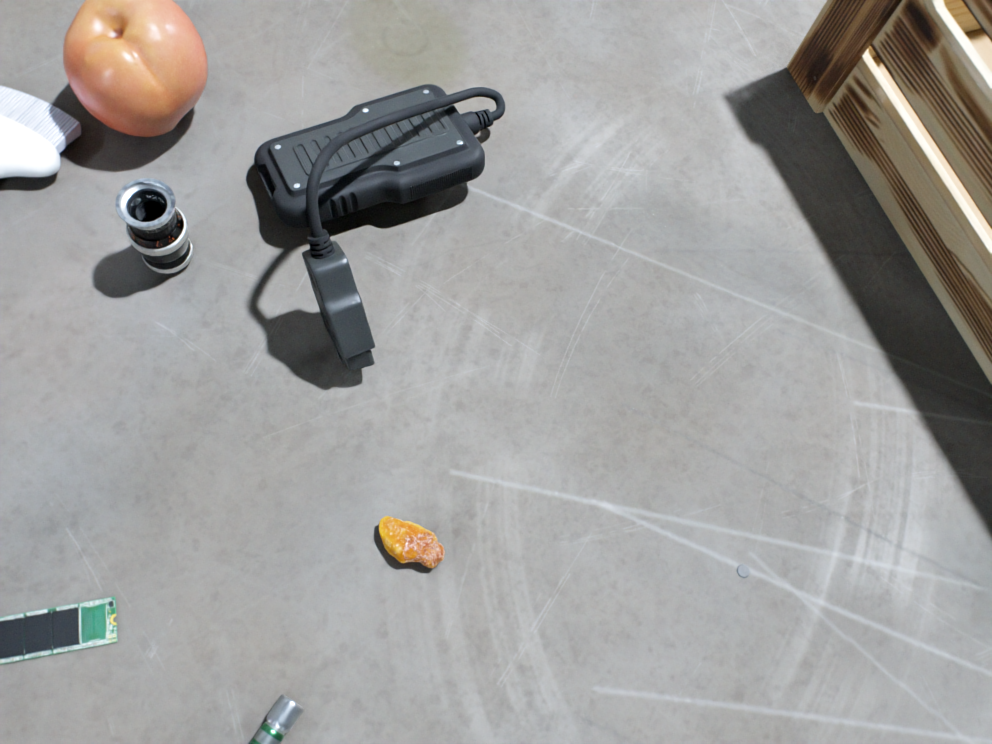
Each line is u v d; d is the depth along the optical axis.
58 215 0.511
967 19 0.636
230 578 0.448
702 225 0.572
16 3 0.563
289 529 0.462
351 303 0.456
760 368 0.538
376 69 0.583
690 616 0.474
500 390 0.508
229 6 0.586
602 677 0.455
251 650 0.437
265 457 0.474
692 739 0.450
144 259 0.498
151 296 0.500
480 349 0.516
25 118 0.518
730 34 0.639
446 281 0.530
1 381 0.470
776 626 0.478
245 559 0.453
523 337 0.523
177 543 0.451
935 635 0.489
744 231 0.575
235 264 0.515
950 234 0.548
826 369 0.544
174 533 0.453
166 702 0.423
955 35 0.509
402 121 0.532
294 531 0.462
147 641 0.432
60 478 0.455
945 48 0.509
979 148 0.508
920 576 0.501
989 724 0.474
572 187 0.569
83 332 0.487
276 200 0.503
